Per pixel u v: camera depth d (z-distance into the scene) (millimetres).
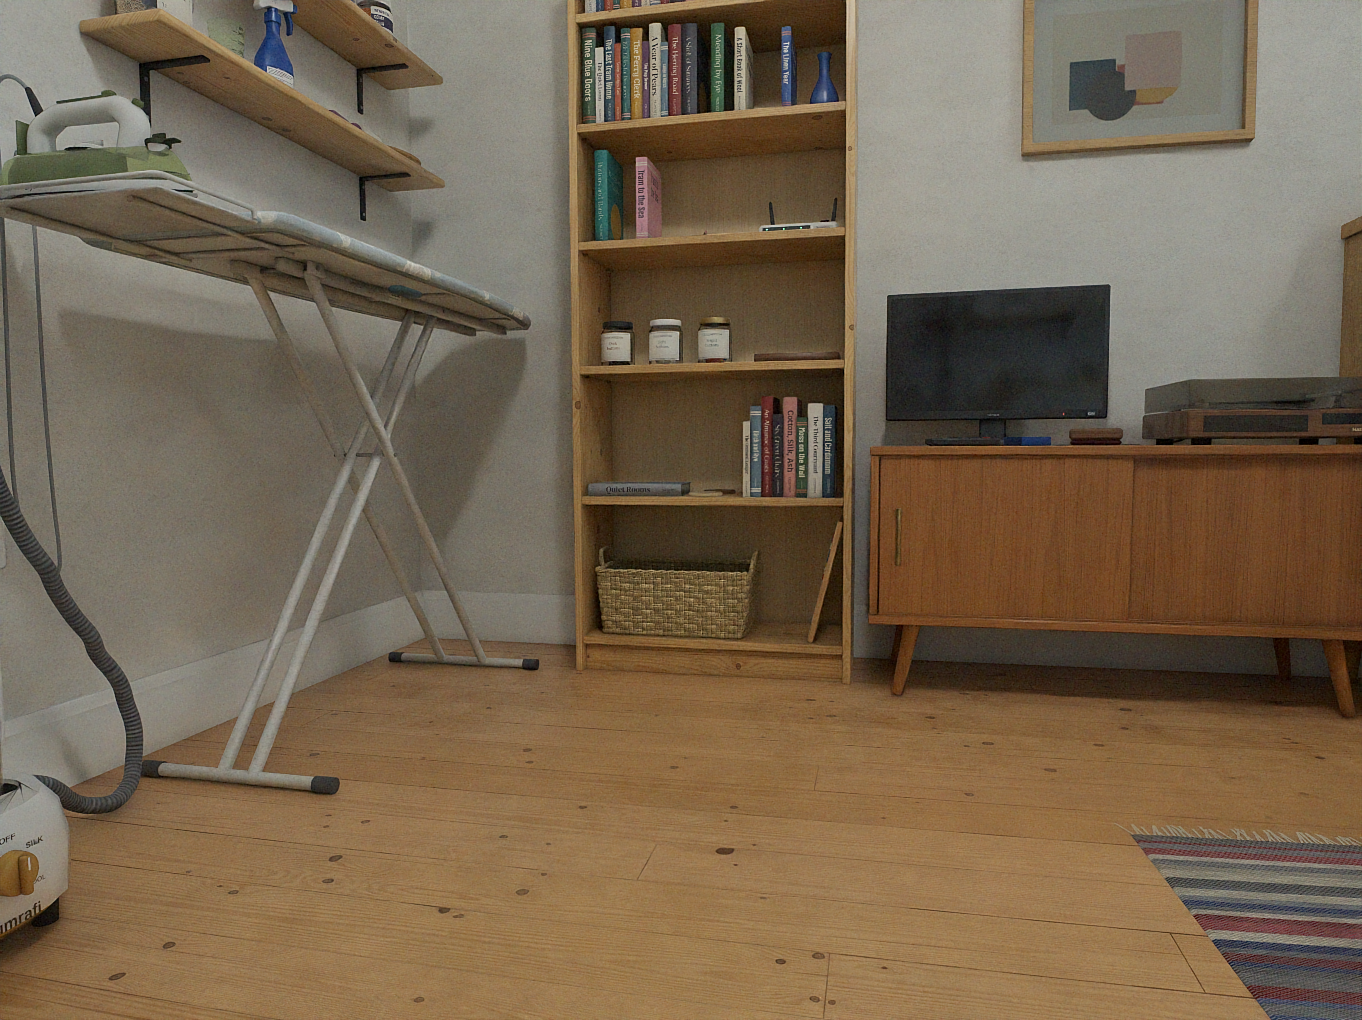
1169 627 1824
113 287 1569
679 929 1034
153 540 1666
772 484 2127
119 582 1590
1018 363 2083
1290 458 1776
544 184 2481
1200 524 1822
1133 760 1576
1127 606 1849
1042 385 2072
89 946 995
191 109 1740
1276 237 2095
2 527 1362
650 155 2315
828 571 2114
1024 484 1875
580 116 2169
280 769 1557
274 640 1617
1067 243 2198
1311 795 1406
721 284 2364
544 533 2559
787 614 2392
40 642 1437
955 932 1022
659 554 2458
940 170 2250
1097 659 2239
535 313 2515
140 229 1311
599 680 2152
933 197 2259
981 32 2203
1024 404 2086
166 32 1492
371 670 2257
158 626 1679
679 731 1761
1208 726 1761
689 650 2199
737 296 2357
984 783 1476
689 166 2359
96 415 1538
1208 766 1541
